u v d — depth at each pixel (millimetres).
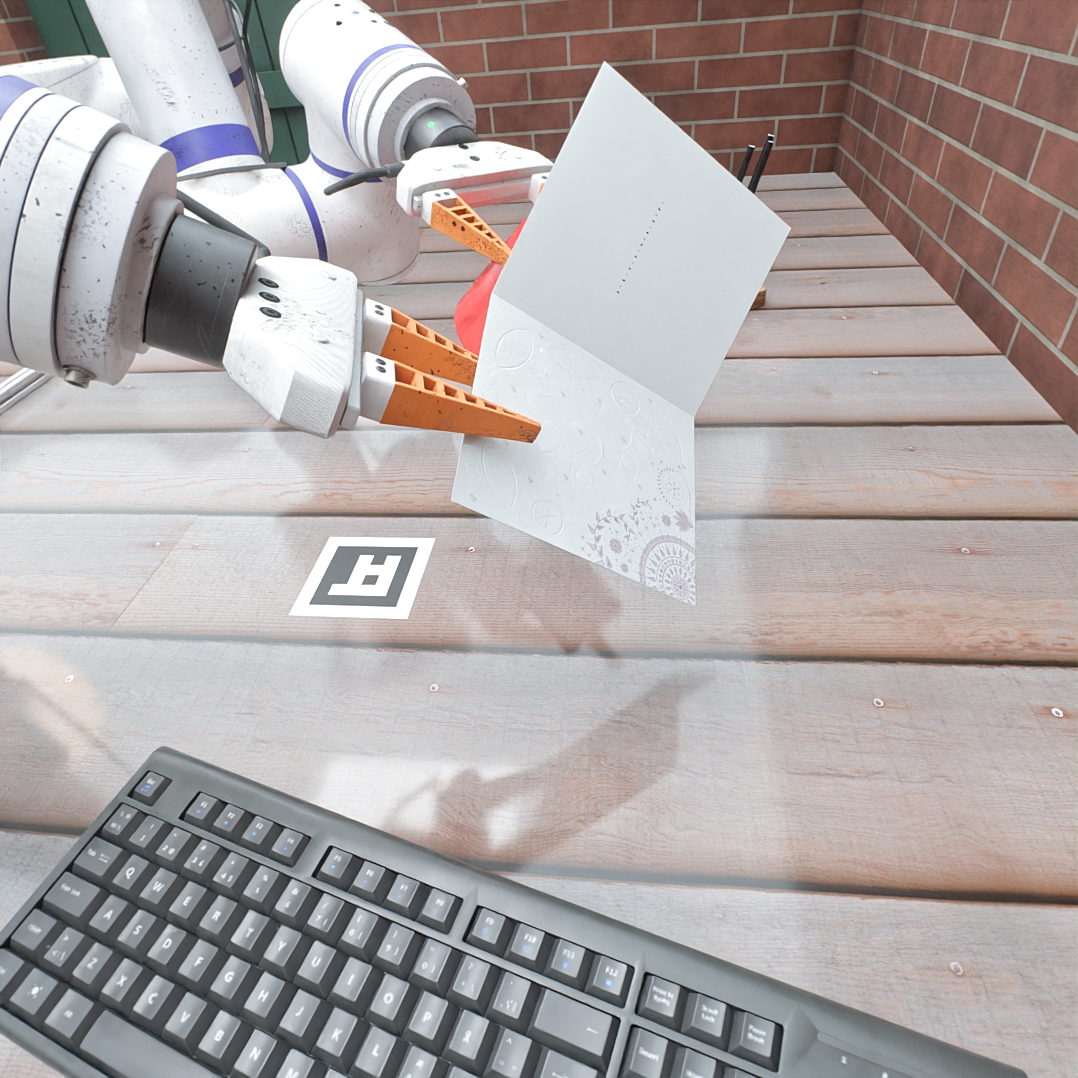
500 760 398
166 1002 300
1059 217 888
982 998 290
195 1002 298
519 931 307
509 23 1795
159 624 505
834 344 777
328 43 548
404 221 677
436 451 662
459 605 498
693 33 1768
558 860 350
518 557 534
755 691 422
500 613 489
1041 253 928
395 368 293
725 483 589
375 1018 290
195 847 355
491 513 309
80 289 230
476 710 426
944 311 824
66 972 315
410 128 532
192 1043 290
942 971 299
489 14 1787
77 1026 295
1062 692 404
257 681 456
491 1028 283
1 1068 295
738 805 366
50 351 242
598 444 369
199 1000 299
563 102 1899
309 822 356
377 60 526
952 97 1197
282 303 275
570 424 362
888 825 351
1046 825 345
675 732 404
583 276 379
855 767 378
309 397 247
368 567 538
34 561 575
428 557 542
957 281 1174
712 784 377
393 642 475
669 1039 275
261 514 603
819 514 548
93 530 603
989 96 1069
